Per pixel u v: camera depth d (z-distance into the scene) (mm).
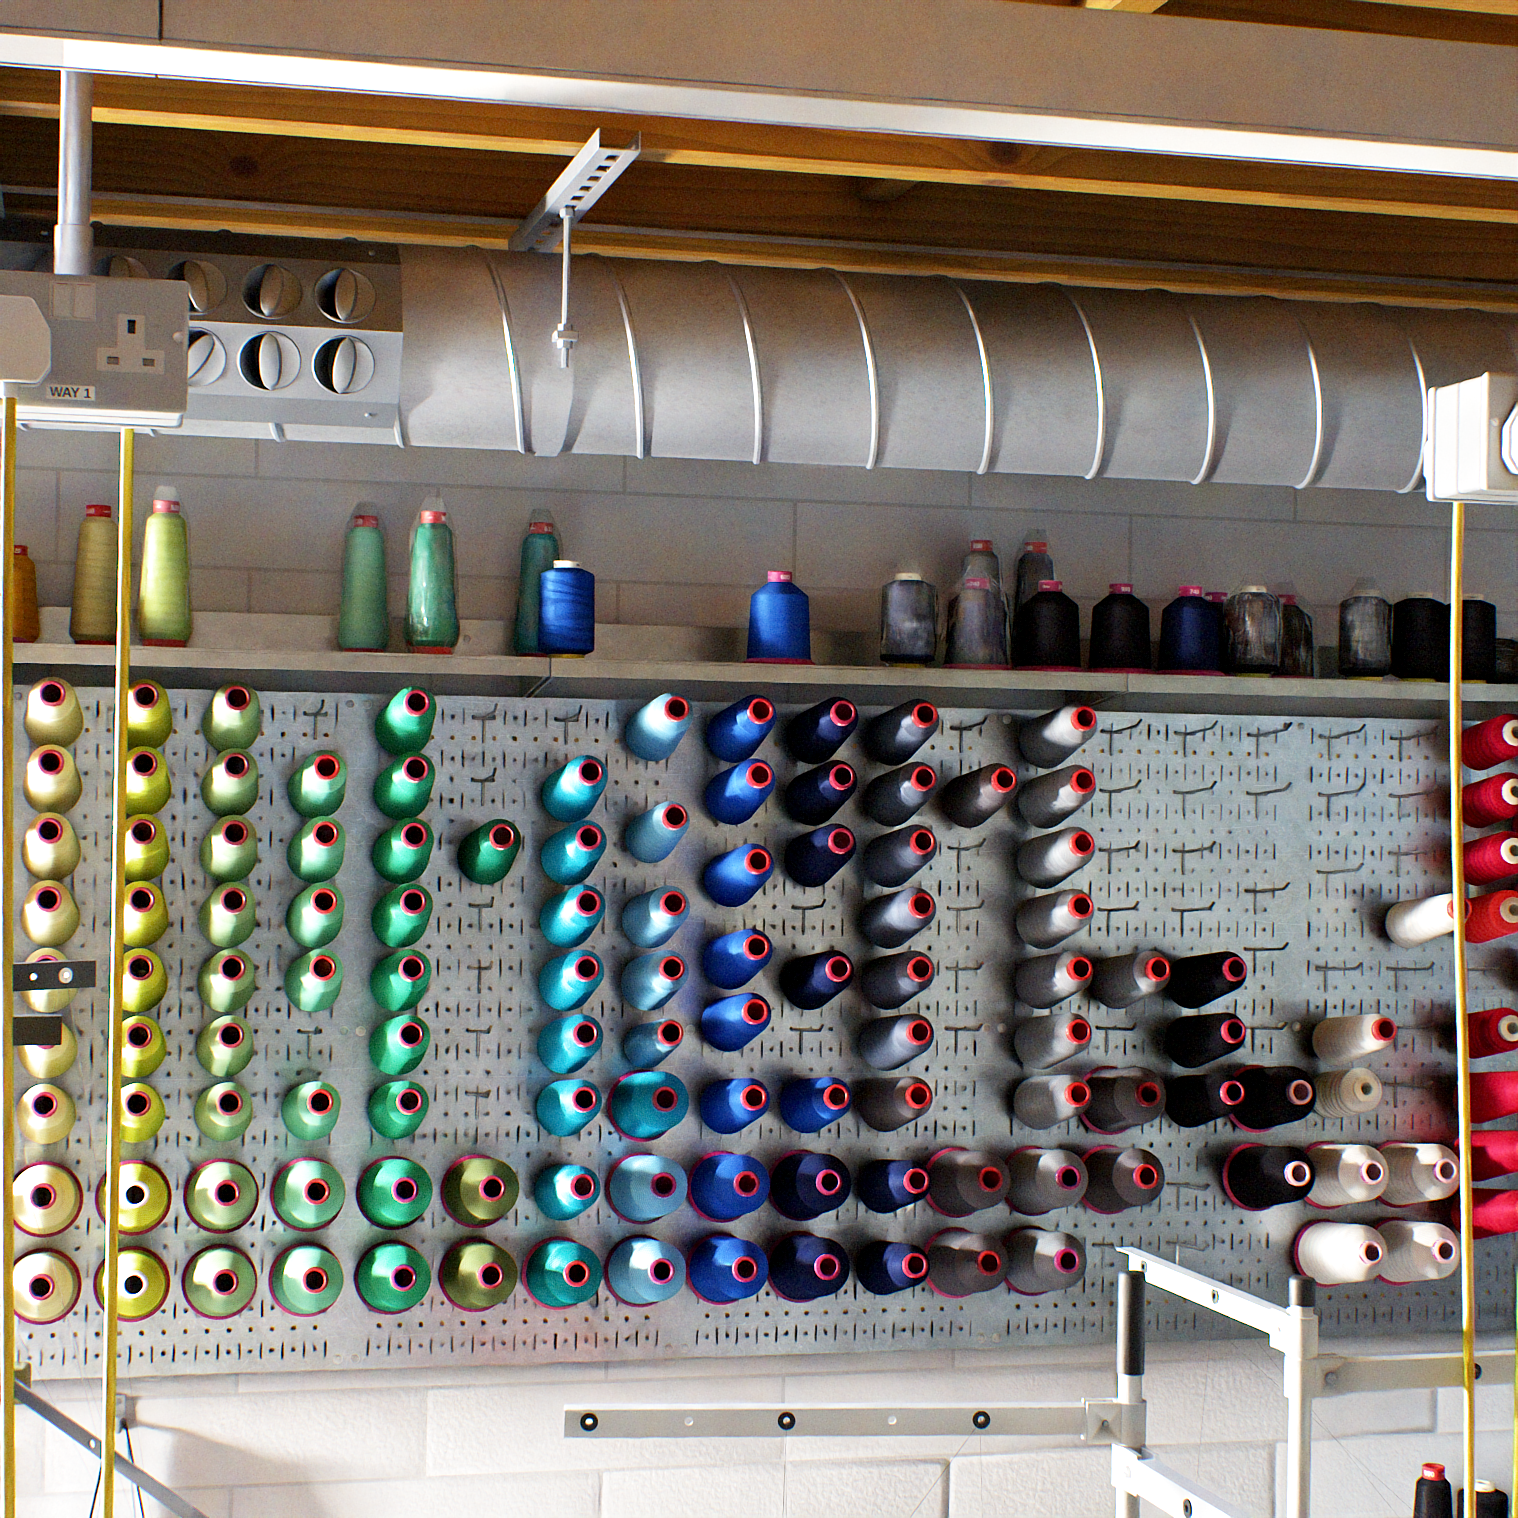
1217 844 3552
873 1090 3368
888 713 3350
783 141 2844
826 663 3445
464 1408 3339
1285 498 3599
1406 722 3615
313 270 2947
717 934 3394
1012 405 3138
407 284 2976
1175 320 3195
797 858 3337
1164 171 2944
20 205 3173
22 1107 3051
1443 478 2038
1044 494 3520
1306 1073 3456
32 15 1447
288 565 3293
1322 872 3582
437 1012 3332
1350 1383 1980
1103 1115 3437
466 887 3320
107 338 1746
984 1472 3496
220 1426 3270
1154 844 3531
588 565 3378
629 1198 3262
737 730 3259
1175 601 3398
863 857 3407
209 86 2705
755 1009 3276
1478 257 3444
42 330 1711
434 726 3312
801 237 3240
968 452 3175
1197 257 3354
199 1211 3131
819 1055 3446
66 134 1756
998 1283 3348
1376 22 2594
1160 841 3533
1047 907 3366
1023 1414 1887
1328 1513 3609
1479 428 1987
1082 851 3359
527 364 2999
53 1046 3035
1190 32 1602
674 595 3403
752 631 3266
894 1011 3448
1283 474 3284
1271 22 2569
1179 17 1600
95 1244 3216
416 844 3131
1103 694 3391
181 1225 3239
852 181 3251
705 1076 3390
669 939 3380
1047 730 3376
